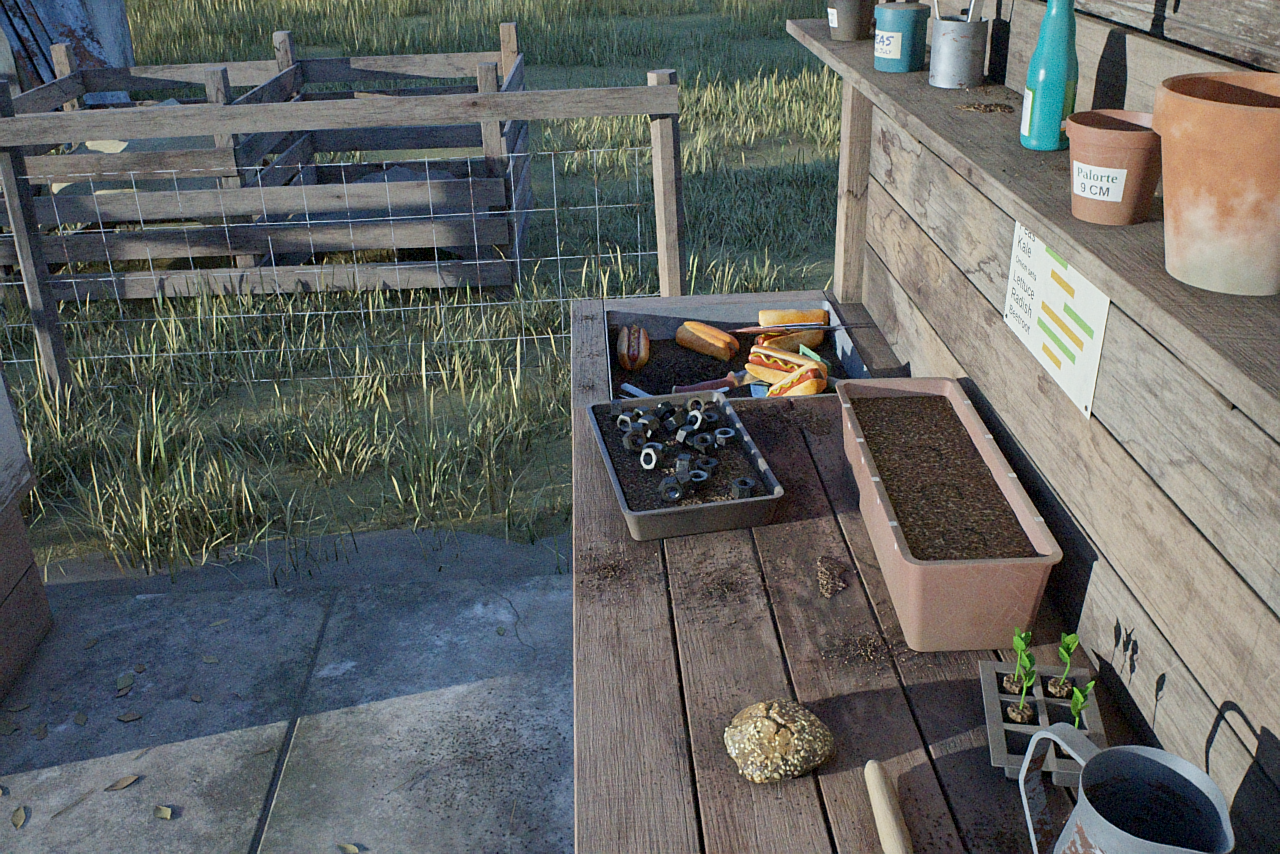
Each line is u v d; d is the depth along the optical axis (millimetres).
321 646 2853
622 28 12766
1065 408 1409
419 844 2267
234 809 2362
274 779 2446
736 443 1809
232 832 2305
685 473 1642
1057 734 980
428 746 2519
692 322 2431
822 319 2439
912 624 1375
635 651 1416
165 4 15668
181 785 2428
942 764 1224
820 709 1310
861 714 1300
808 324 2328
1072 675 1285
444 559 3304
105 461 3948
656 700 1333
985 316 1683
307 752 2511
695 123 8335
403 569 3236
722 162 7002
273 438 4002
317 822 2326
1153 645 1205
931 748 1247
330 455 3781
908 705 1328
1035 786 1038
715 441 1801
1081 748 966
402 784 2417
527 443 3906
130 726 2599
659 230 4131
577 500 1749
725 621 1464
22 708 2660
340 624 2931
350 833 2297
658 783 1214
